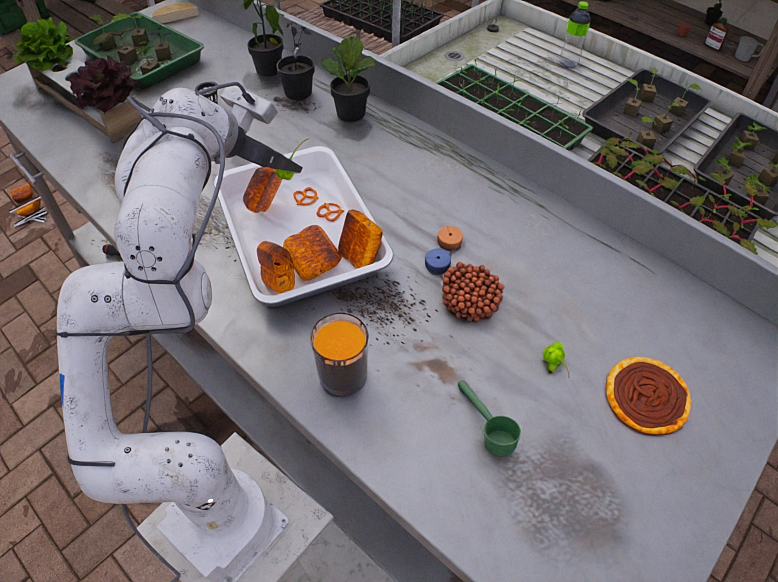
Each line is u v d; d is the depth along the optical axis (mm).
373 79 1351
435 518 758
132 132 720
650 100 1626
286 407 860
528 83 1684
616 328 957
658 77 1640
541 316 972
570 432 838
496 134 1185
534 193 1168
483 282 970
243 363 907
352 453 816
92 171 1203
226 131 752
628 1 3152
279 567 791
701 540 732
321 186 1171
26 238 2236
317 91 1394
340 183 1140
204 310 634
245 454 900
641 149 1430
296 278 1017
